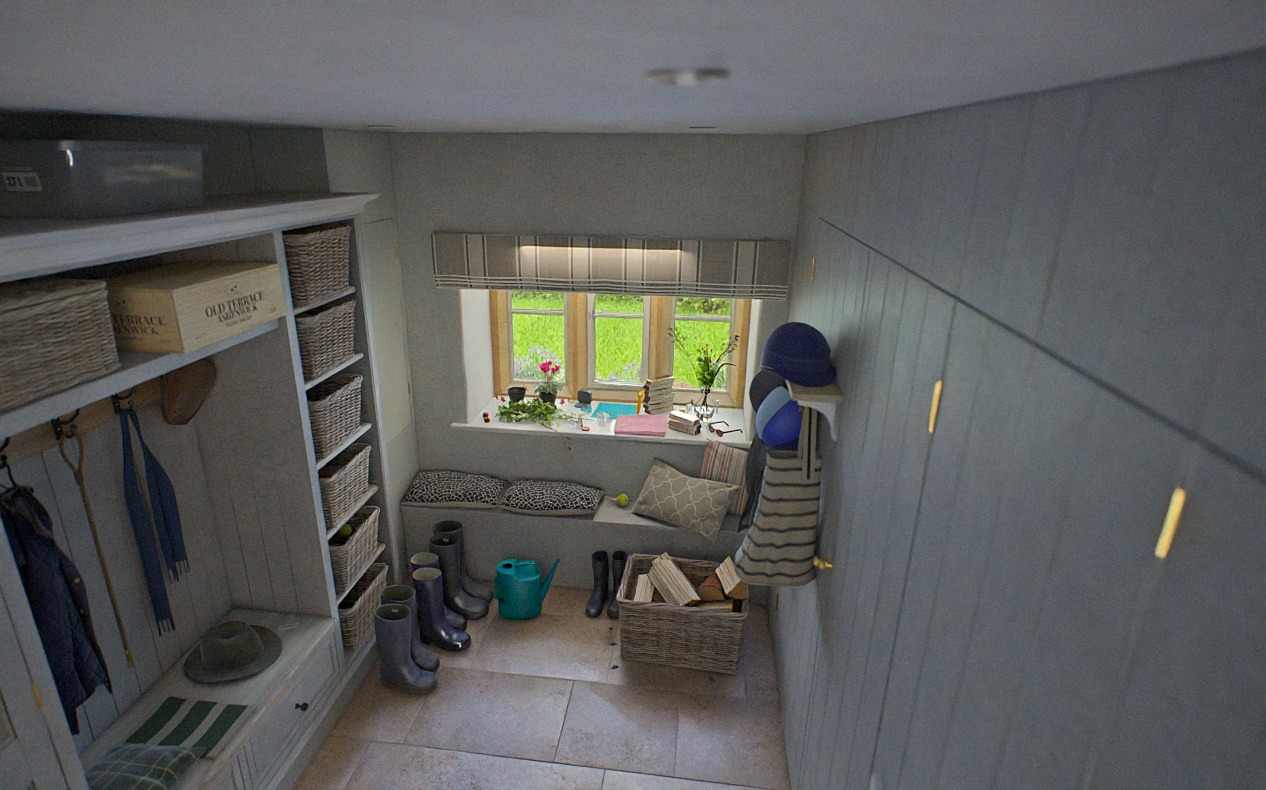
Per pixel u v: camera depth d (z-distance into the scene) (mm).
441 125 2429
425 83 909
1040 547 858
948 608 1146
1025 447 911
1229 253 575
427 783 2622
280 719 2531
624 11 432
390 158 3425
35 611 1923
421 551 3859
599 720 2920
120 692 2345
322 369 2707
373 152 3248
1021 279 948
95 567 2219
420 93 1069
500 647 3344
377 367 3409
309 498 2667
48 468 2038
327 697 2851
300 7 429
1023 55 605
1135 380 690
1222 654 560
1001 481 976
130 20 478
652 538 3630
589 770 2684
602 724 2900
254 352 2495
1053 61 642
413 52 622
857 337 1913
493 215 3457
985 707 988
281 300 2372
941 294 1261
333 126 2641
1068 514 798
